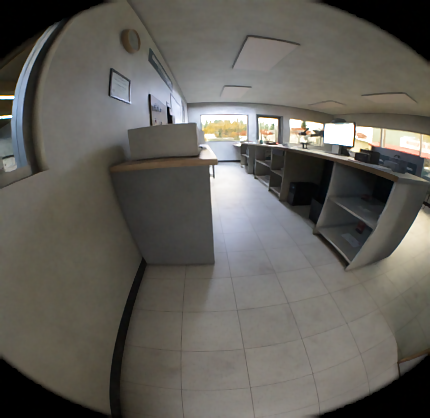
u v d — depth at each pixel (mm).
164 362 443
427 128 1257
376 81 1003
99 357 299
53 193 410
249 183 3208
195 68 1827
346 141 1245
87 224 597
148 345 545
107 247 727
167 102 1959
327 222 1425
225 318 753
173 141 848
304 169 2072
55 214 417
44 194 368
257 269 1134
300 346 495
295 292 889
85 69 330
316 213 1648
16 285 189
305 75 1751
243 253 1318
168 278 1069
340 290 822
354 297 729
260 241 1462
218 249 1381
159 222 985
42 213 358
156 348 532
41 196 355
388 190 1047
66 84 293
